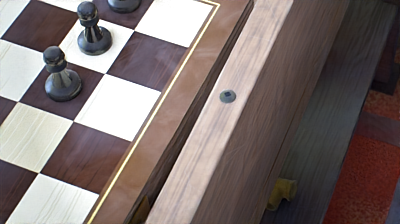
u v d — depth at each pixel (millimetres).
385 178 1293
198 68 439
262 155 395
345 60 1182
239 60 346
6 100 423
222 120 327
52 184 393
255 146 374
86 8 422
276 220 1021
